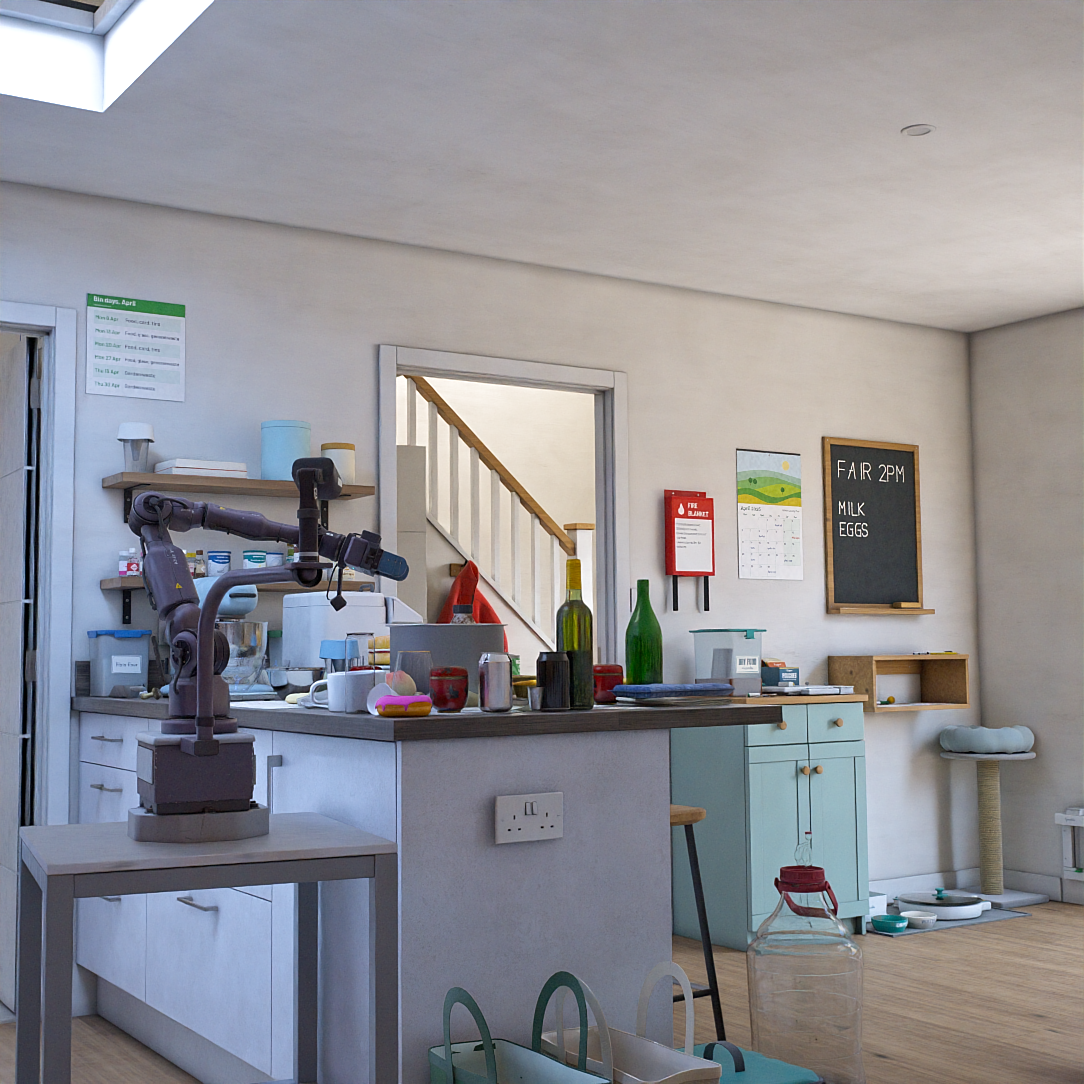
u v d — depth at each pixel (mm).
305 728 2972
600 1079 2431
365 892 2778
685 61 3506
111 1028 4143
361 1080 2765
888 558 6195
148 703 3768
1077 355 6096
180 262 4617
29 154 4113
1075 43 3422
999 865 6077
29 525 4426
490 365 5190
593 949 2876
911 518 6286
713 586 5684
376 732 2714
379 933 2434
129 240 4534
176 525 2767
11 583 4519
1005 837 6313
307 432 4605
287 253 4817
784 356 5968
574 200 4580
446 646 3171
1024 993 4459
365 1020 2760
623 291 5550
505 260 5273
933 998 4407
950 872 6254
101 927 4098
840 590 6033
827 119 3899
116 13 3674
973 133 4015
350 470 4720
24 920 2699
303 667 3955
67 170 4252
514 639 7065
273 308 4776
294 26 3289
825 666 5970
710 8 3217
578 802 2881
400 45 3398
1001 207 4694
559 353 5372
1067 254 5265
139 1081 3626
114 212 4515
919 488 6314
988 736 5979
